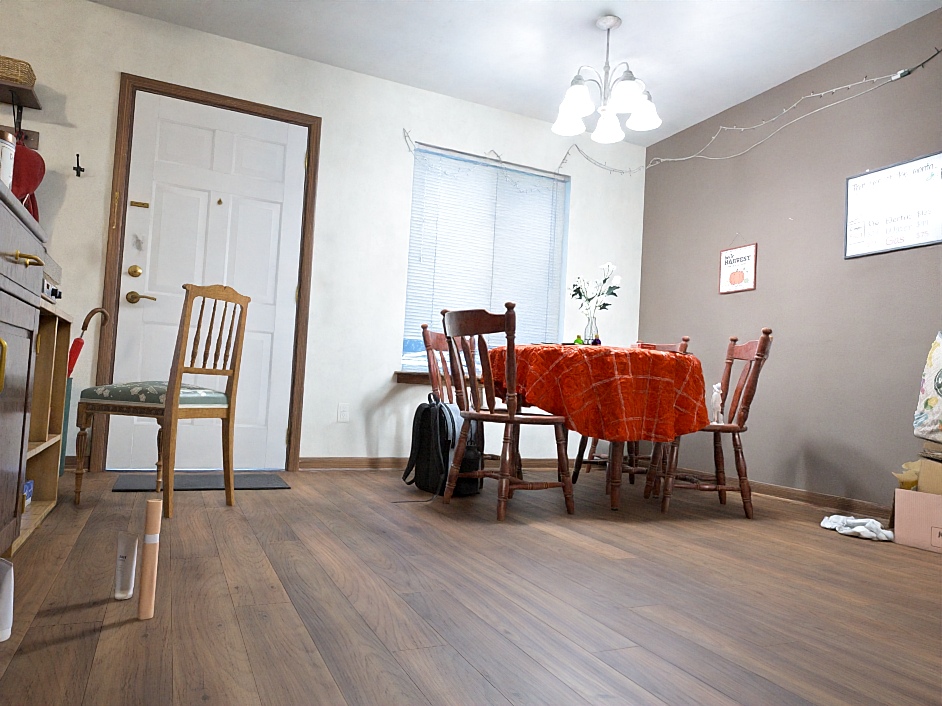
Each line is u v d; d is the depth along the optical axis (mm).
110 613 1412
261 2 3321
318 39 3646
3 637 1240
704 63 3680
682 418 3026
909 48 3189
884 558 2356
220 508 2597
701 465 4213
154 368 3493
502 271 4453
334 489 3208
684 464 4350
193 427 3566
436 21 3403
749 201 4010
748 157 4042
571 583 1821
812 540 2605
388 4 3276
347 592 1636
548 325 4598
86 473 3296
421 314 4193
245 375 3687
